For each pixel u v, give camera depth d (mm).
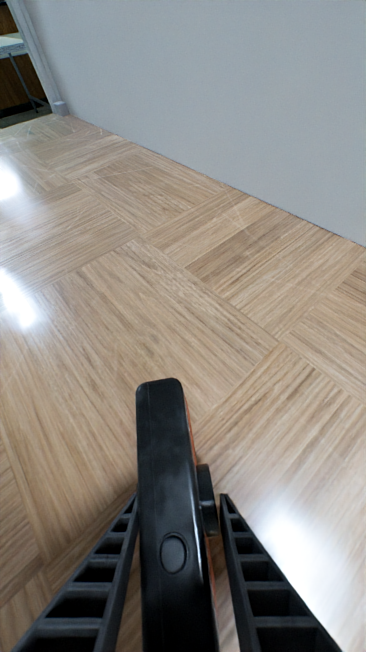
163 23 313
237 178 368
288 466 166
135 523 109
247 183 359
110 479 170
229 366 212
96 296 271
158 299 262
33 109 4022
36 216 378
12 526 159
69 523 157
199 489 126
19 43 2617
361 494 155
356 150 237
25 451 184
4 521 160
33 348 237
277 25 228
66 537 153
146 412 131
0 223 374
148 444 122
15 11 530
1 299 279
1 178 468
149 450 120
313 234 305
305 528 148
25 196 419
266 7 226
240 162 347
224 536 109
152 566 96
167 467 116
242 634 75
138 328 242
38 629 68
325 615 127
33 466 178
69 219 366
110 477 170
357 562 138
